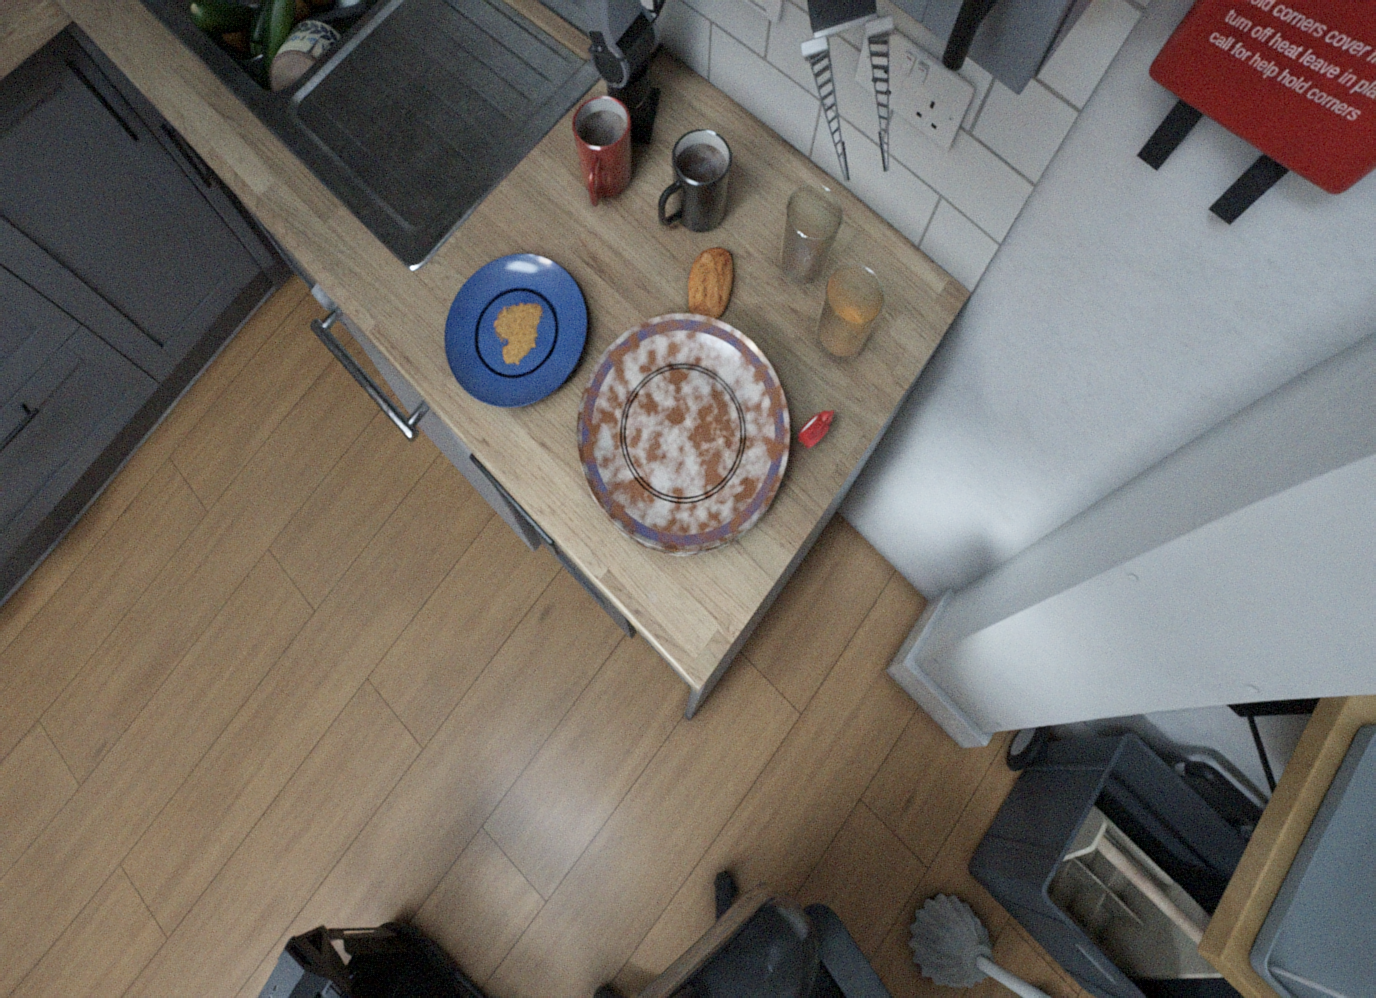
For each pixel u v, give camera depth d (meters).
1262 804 1.208
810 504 0.881
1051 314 0.871
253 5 1.275
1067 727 1.571
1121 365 0.835
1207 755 1.237
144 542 1.877
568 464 0.906
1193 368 0.758
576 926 1.605
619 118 0.950
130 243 1.549
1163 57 0.548
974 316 0.984
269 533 1.868
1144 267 0.725
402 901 1.630
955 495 1.341
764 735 1.695
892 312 0.942
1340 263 0.588
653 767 1.687
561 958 1.589
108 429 1.762
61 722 1.762
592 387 0.889
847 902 1.593
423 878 1.642
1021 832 1.403
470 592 1.807
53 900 1.653
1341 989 0.720
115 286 1.576
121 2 1.157
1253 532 0.624
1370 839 0.754
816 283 0.956
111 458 1.890
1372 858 0.749
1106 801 1.526
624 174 0.973
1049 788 1.409
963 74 0.727
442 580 1.817
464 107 1.062
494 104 1.057
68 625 1.827
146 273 1.623
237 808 1.694
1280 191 0.584
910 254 0.963
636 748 1.700
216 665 1.785
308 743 1.728
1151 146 0.615
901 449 1.384
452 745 1.716
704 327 0.905
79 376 1.623
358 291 0.983
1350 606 0.600
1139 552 0.775
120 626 1.821
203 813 1.693
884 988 0.944
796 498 0.884
